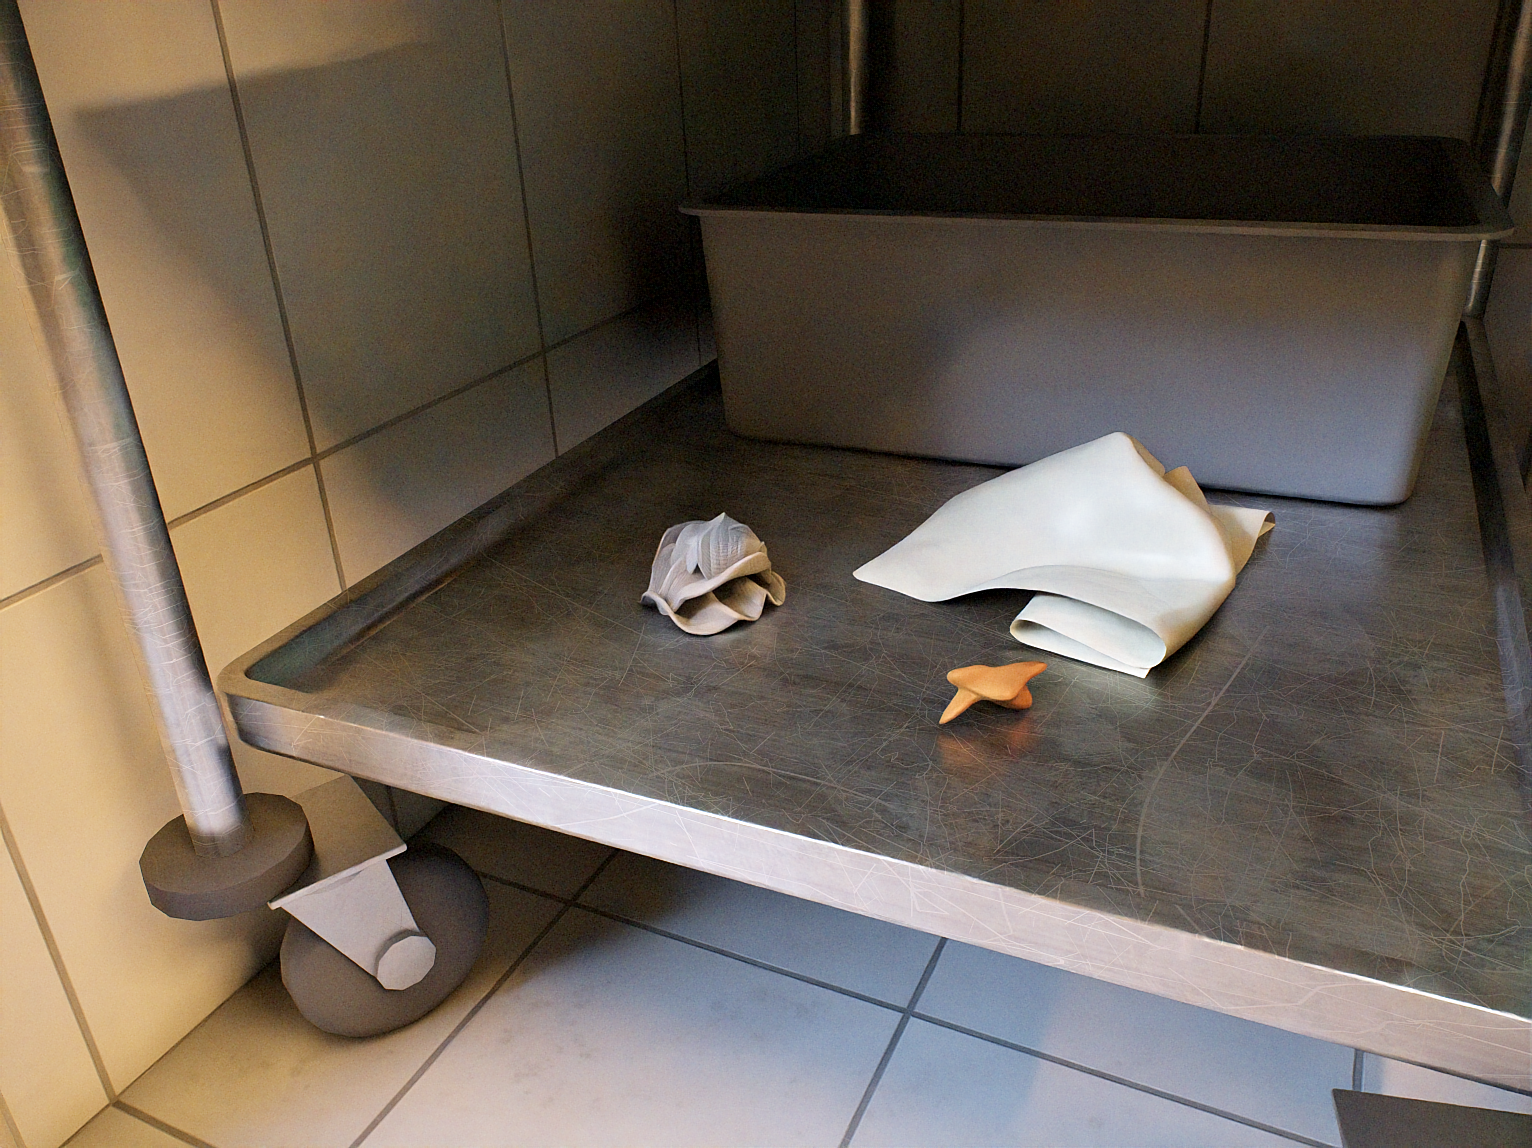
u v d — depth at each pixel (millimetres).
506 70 707
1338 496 659
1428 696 492
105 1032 563
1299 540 625
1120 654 521
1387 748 462
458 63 671
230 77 542
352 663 554
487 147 703
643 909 677
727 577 562
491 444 750
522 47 717
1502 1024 325
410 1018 600
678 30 865
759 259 725
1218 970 356
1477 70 894
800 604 586
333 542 643
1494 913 382
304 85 579
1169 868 407
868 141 982
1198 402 664
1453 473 694
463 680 536
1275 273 618
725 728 493
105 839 547
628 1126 550
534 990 626
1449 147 796
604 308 837
